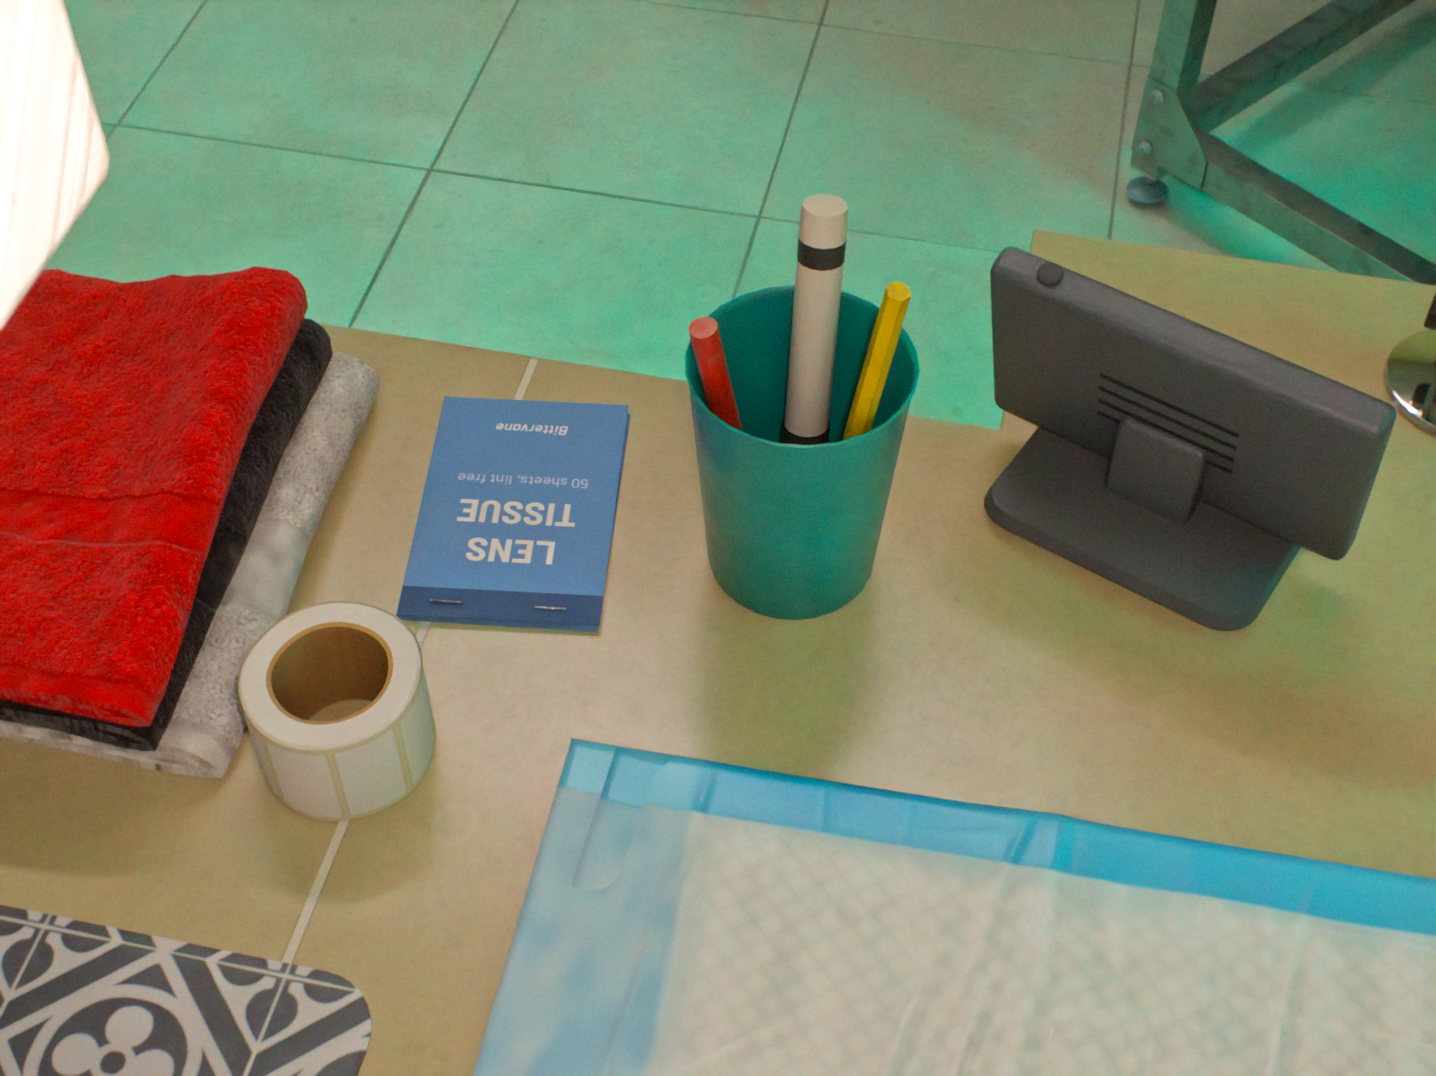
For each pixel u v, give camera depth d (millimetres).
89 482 603
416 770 578
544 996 531
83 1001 533
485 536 647
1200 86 2123
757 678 612
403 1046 526
